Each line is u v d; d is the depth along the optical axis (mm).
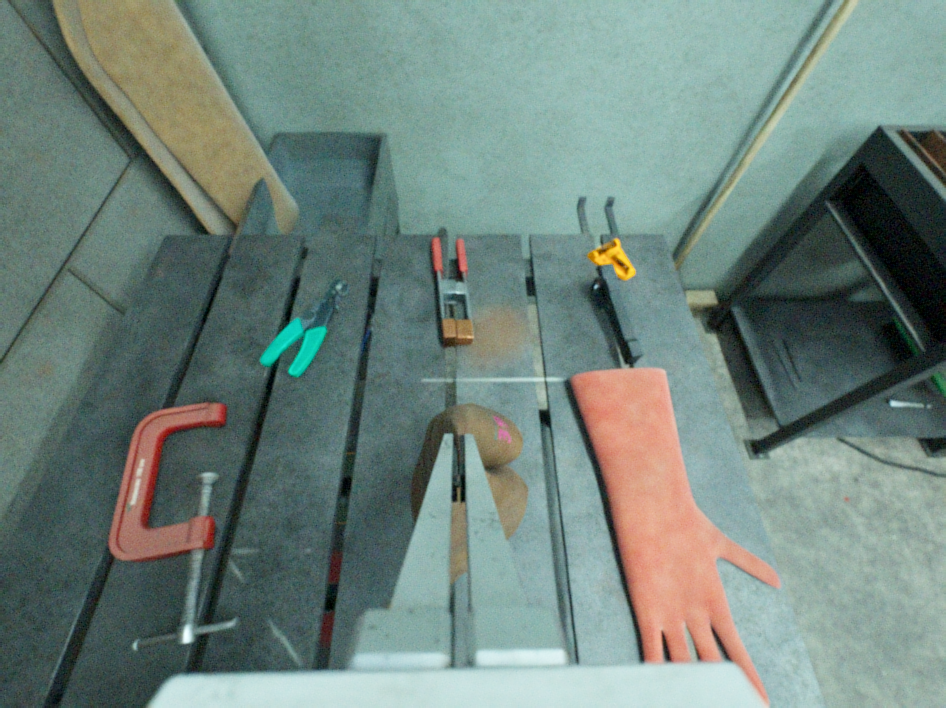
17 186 499
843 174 1022
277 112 985
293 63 895
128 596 409
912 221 865
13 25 495
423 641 72
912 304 901
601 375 498
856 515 1259
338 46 868
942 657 1082
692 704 56
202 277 617
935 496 1290
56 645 389
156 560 426
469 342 552
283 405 514
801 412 1268
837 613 1129
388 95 955
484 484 132
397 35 853
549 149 1075
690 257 1429
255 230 842
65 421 557
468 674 60
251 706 56
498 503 249
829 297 1634
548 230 1315
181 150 709
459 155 1087
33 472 516
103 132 618
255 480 468
